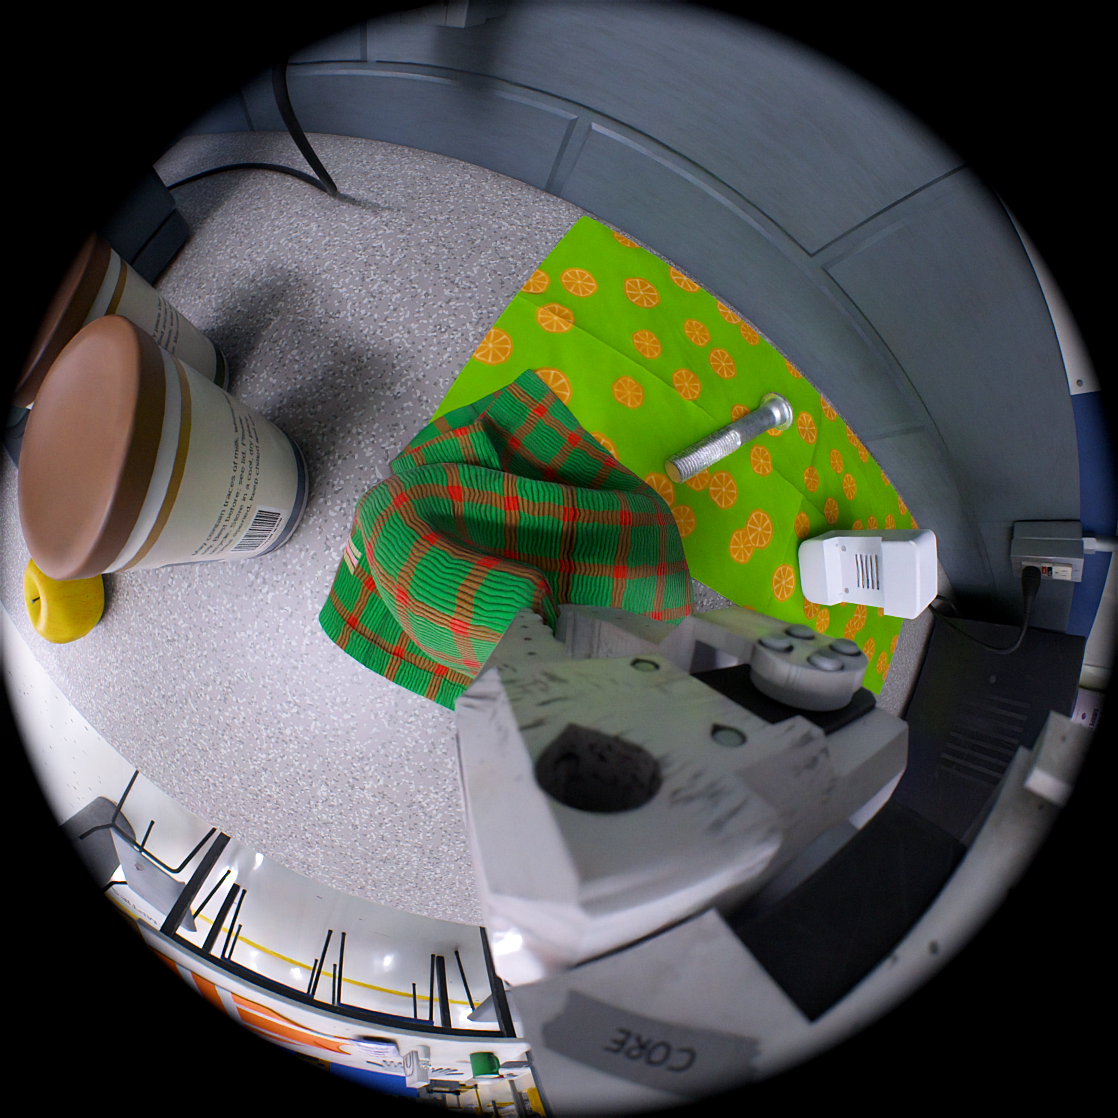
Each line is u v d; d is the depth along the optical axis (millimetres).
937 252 103
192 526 93
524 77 114
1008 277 68
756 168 136
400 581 138
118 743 141
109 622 147
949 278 111
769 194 152
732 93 87
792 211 155
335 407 200
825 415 306
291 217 173
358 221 190
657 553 201
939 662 352
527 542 185
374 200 191
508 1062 990
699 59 70
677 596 216
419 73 109
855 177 99
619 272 245
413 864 217
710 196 178
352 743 207
